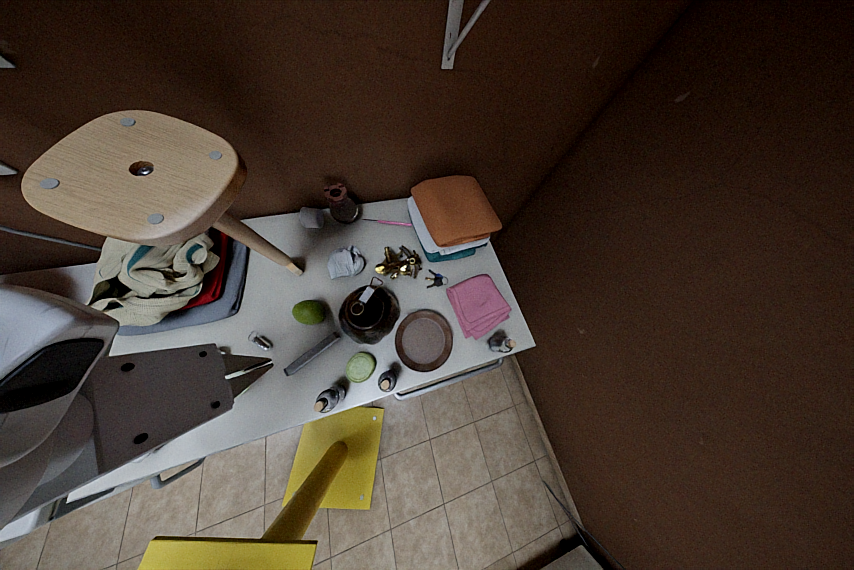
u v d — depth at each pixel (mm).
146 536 865
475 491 1043
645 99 463
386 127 438
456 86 401
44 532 839
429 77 375
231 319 450
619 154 532
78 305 100
